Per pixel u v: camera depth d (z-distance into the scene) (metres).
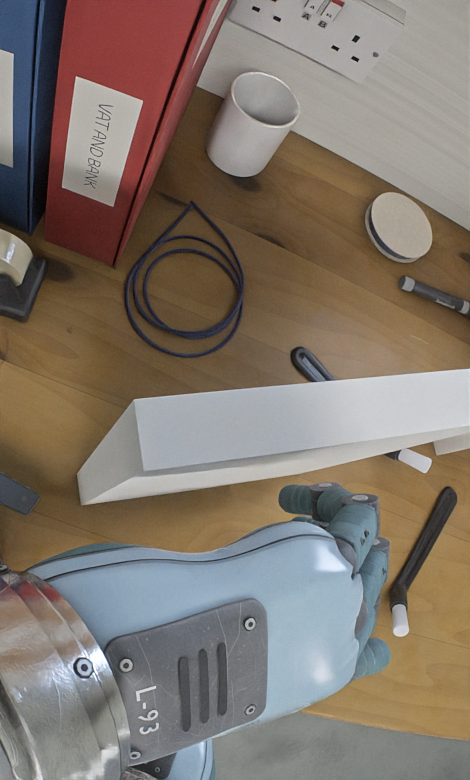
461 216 0.692
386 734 1.473
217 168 0.611
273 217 0.617
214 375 0.561
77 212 0.474
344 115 0.608
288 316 0.597
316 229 0.630
